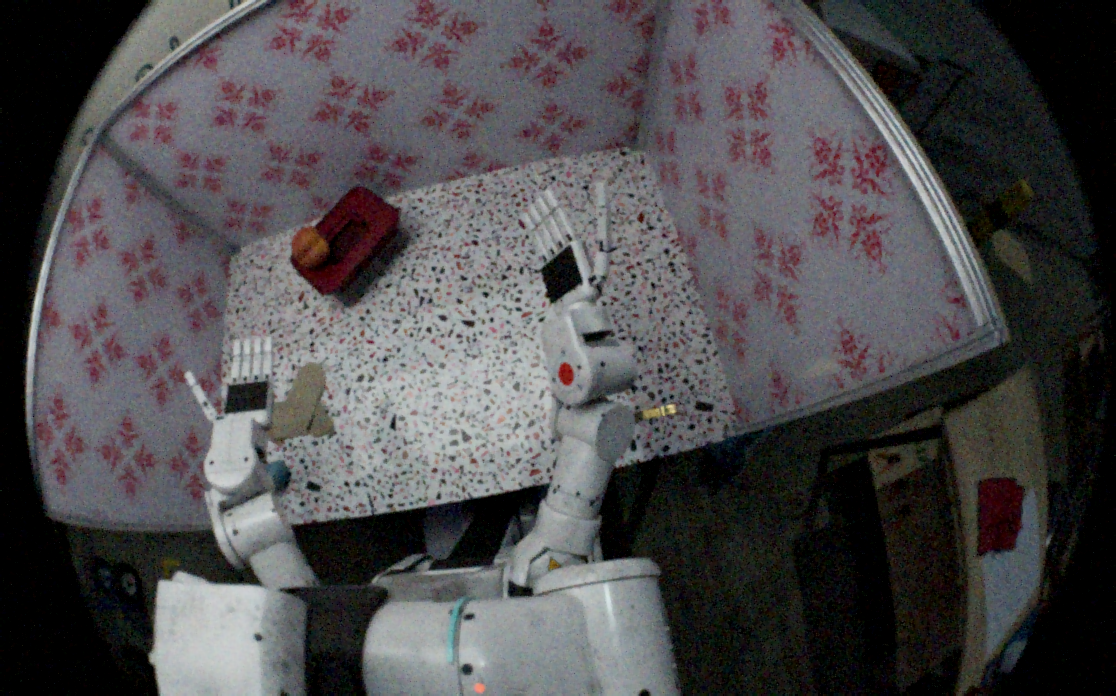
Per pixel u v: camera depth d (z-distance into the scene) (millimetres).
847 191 392
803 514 1479
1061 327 1658
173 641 132
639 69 803
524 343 906
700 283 904
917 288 325
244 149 709
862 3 1293
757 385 731
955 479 816
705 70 610
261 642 146
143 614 1298
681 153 820
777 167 512
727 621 1378
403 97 745
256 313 945
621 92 862
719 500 1509
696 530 1482
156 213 680
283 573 436
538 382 882
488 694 212
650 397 868
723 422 850
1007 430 834
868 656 1259
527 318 921
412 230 992
